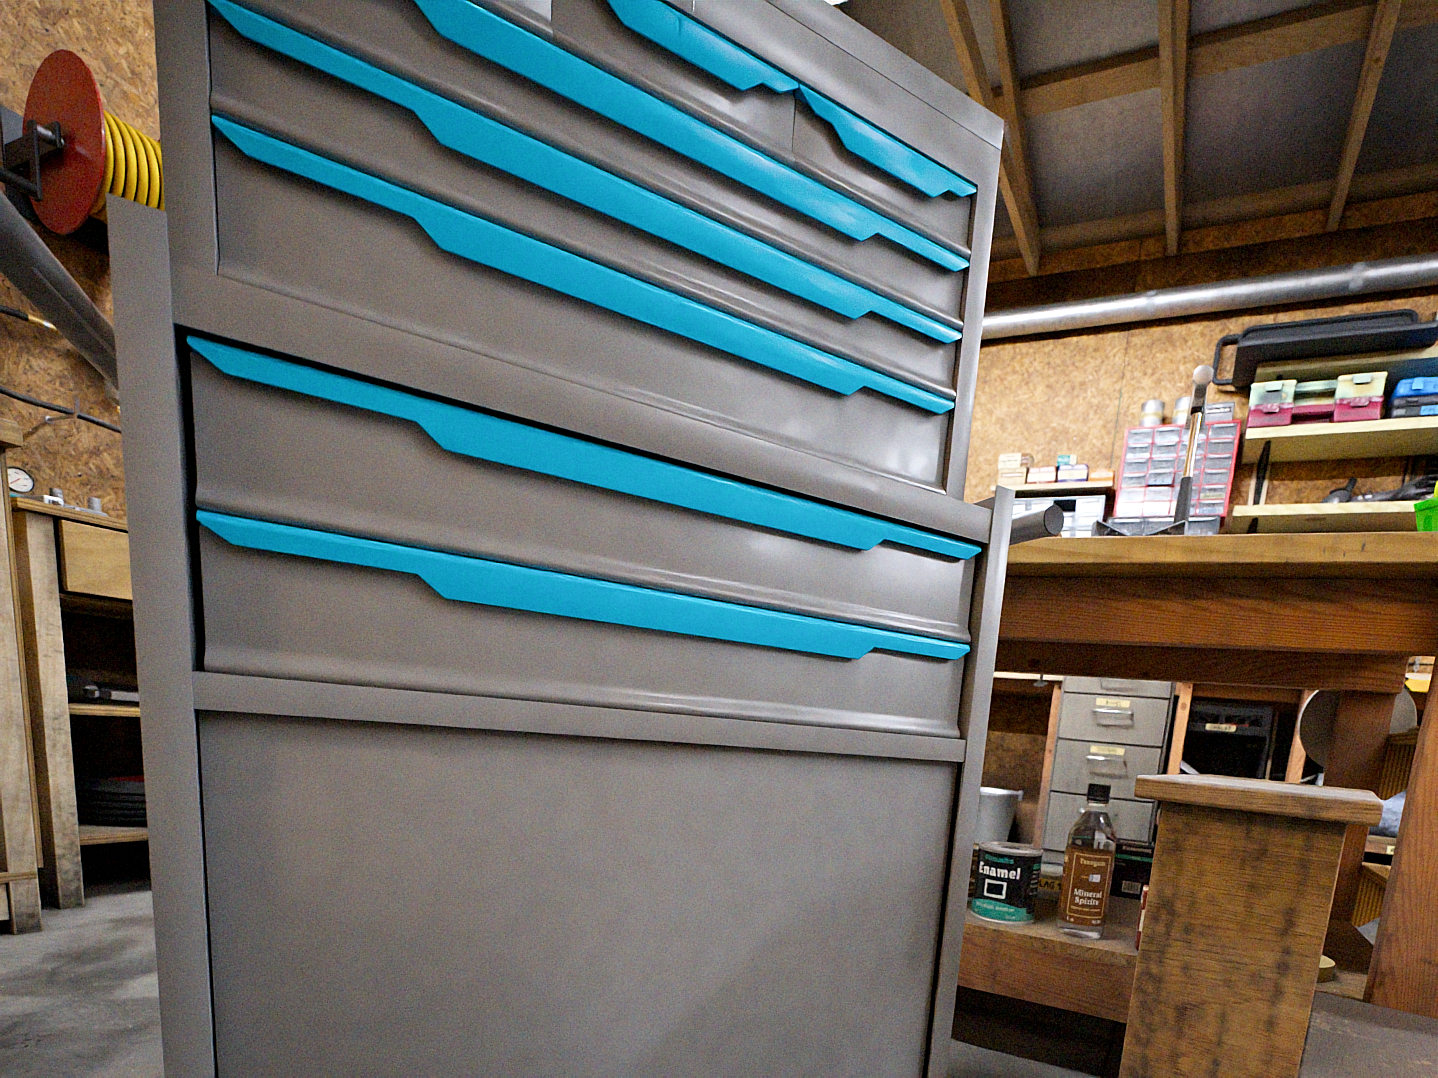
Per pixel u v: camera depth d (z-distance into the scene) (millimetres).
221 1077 479
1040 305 3421
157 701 421
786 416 647
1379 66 2310
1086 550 997
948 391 715
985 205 699
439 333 511
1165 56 2342
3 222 373
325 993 500
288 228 465
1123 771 3071
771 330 623
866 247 655
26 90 1607
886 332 679
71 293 446
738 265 597
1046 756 3353
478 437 481
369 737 486
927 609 689
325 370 452
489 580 499
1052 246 3475
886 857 716
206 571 432
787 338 629
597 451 517
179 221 436
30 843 1365
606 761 565
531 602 514
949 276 701
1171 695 2976
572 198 531
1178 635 1034
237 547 437
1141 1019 684
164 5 417
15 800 1339
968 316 711
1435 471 3076
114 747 1898
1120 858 1523
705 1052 655
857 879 703
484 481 493
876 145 635
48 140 1510
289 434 439
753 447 568
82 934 1399
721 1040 661
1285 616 980
